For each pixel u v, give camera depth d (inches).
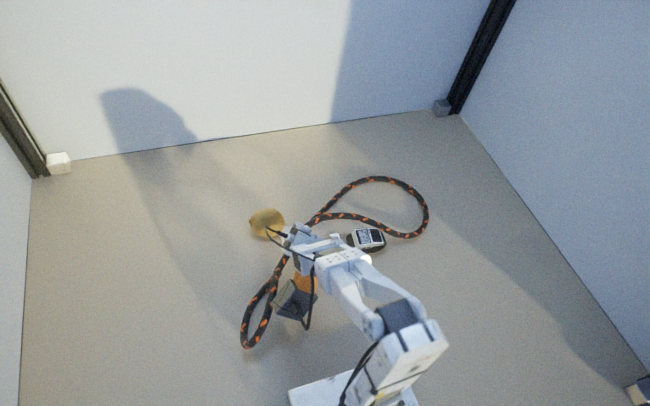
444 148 34.07
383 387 14.48
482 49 31.31
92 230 25.74
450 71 33.86
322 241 20.35
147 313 23.13
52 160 27.21
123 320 22.74
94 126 27.07
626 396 23.65
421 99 35.48
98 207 26.76
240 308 23.98
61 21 21.35
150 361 21.67
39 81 23.48
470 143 34.83
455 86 34.89
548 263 28.53
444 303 25.76
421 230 28.22
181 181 28.81
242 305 24.10
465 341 24.46
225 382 21.53
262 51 26.70
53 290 23.23
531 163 30.20
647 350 24.48
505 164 32.73
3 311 20.24
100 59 23.63
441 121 36.05
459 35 31.03
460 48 32.14
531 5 27.53
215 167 29.92
